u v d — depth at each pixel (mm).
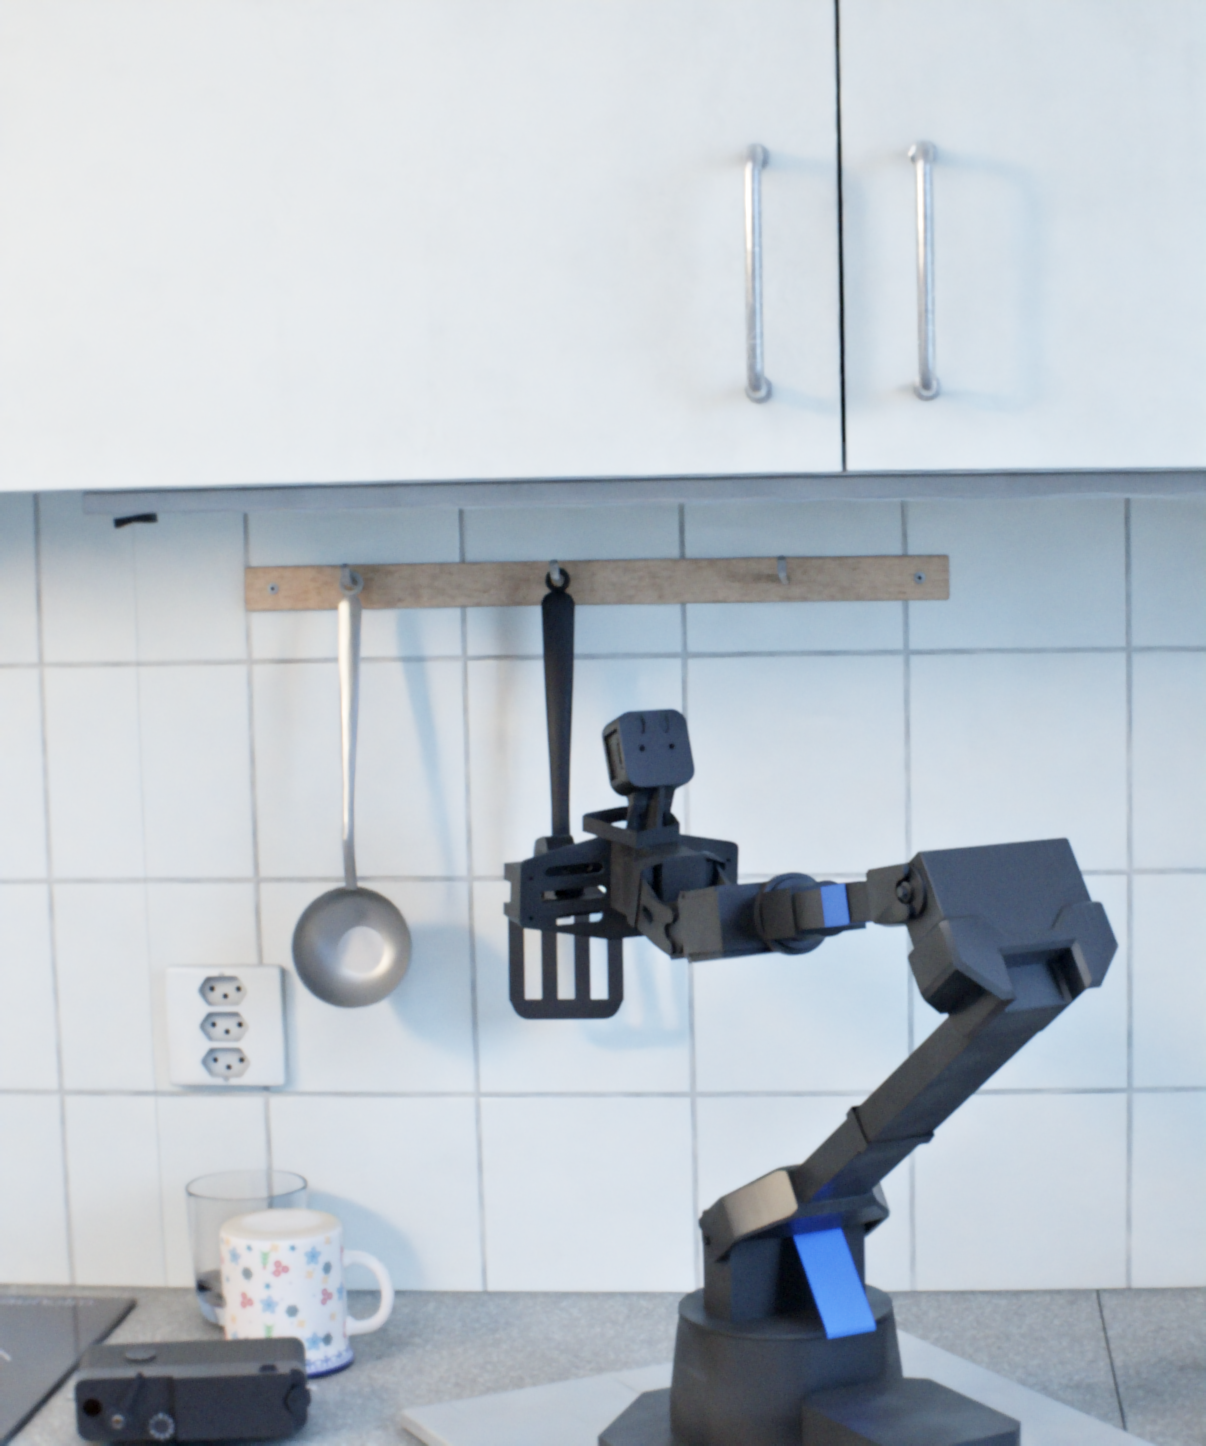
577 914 1786
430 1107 2002
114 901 1996
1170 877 1969
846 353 1603
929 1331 1907
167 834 1990
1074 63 1583
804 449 1609
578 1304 1980
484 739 1976
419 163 1600
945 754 1966
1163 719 1958
